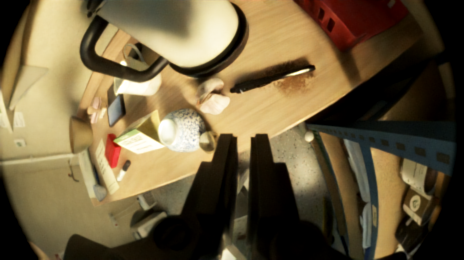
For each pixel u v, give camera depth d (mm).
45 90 226
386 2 83
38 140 315
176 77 284
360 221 381
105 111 412
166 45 161
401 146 77
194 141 240
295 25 199
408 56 158
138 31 123
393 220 112
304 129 296
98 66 127
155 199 1588
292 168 1054
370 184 182
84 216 753
